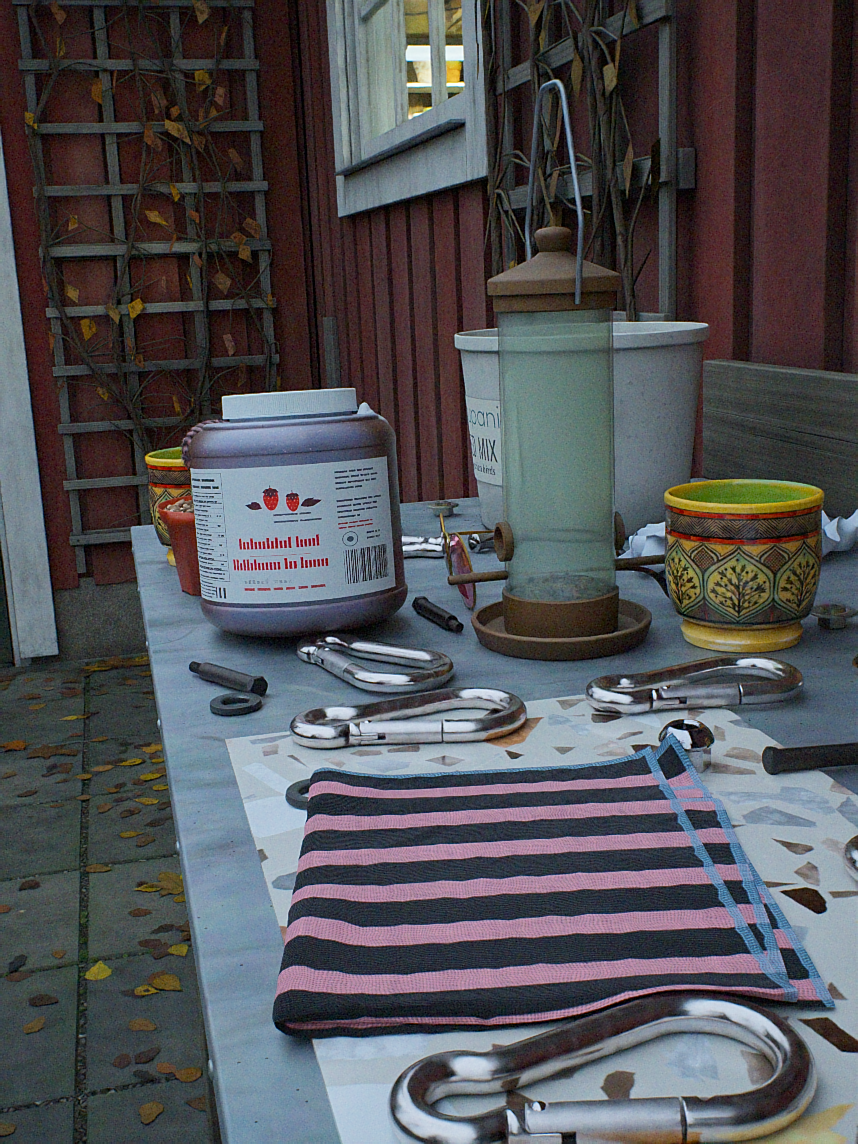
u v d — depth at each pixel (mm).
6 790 2811
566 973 397
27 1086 1766
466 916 435
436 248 2370
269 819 530
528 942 416
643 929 421
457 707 651
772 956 404
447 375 2379
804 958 404
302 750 606
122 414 3656
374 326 2978
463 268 2208
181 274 3636
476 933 423
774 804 524
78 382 3557
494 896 448
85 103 3469
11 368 3538
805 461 1131
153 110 3513
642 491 1037
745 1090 345
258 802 548
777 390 1167
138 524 3748
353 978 398
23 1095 1747
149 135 3467
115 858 2454
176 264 3608
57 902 2289
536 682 698
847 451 1066
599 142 1461
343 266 3274
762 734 601
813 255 1136
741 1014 364
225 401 786
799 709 640
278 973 418
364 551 768
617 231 1420
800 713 634
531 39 1622
